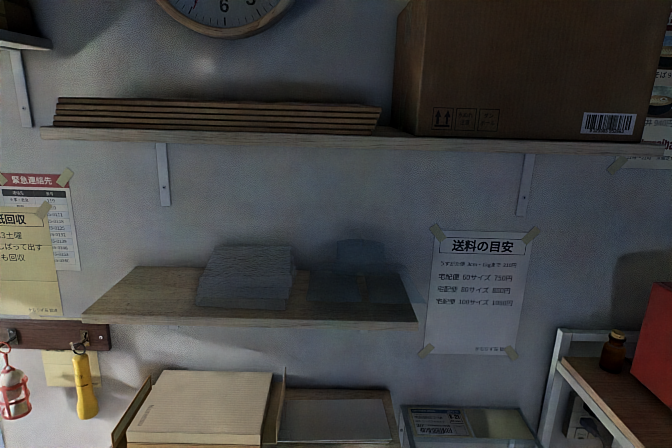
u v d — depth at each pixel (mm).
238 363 1001
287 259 930
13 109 842
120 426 843
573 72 594
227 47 811
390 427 904
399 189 888
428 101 601
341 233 914
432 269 936
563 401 1032
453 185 886
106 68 821
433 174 879
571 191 890
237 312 743
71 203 893
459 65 589
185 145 862
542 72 594
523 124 613
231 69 822
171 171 876
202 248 922
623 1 571
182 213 901
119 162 871
